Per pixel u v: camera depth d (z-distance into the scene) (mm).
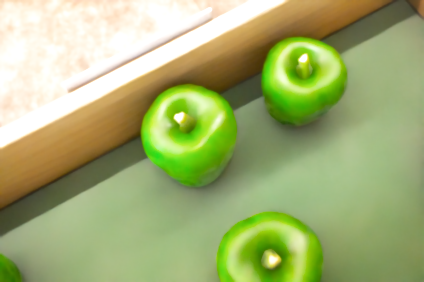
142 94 457
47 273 480
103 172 512
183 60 443
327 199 484
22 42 1423
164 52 436
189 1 1427
